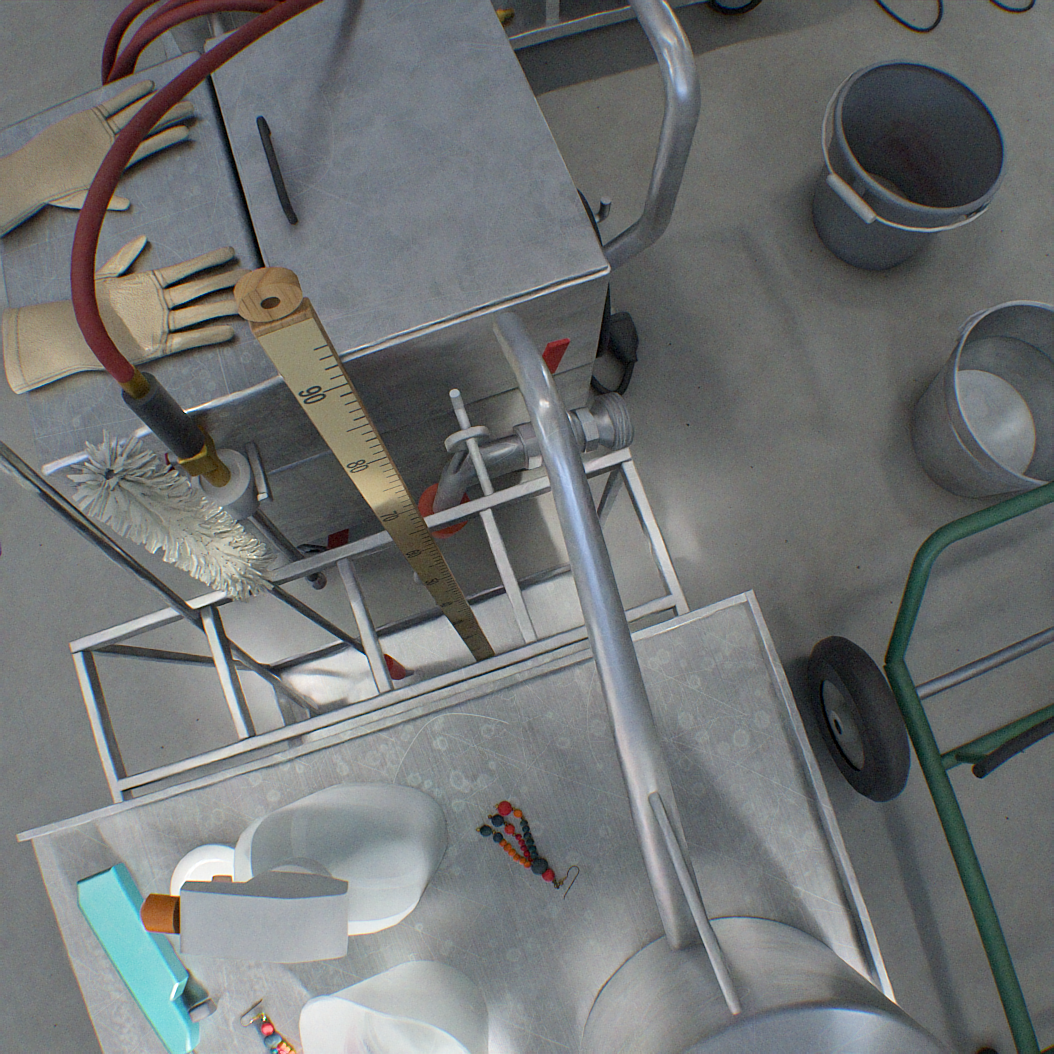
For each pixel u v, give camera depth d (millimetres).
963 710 1436
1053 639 1316
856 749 1316
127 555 558
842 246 1528
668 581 710
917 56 1650
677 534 1504
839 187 1339
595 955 567
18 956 1416
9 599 1524
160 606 1513
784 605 1478
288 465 1015
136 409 697
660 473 1522
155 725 1479
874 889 1393
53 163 808
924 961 1368
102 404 794
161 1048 563
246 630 1501
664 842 485
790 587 1482
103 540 520
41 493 439
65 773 1469
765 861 573
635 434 1534
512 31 1467
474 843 582
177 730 1476
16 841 1451
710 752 587
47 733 1482
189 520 509
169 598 645
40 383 784
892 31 1661
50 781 1467
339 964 571
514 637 1339
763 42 1662
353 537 1521
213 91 864
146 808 592
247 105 834
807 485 1510
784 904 568
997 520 1170
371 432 506
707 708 592
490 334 845
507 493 726
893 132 1484
